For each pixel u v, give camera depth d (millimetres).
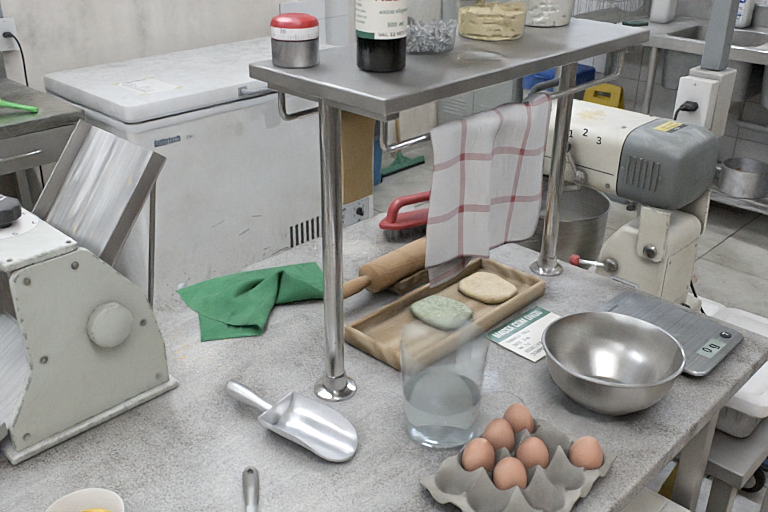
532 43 1174
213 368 1237
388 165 4736
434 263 1093
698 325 1330
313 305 1416
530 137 1143
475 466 990
